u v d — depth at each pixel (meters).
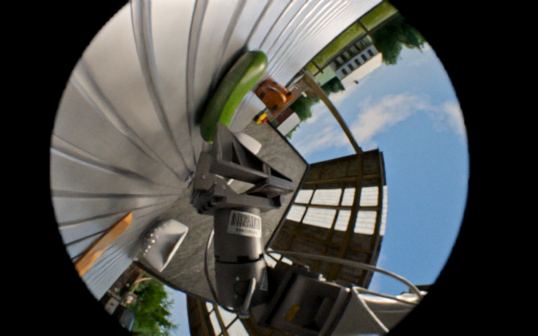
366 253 0.821
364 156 1.808
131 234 0.185
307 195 2.471
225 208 0.115
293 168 0.972
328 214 1.740
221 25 0.052
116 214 0.096
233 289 0.072
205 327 0.943
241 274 0.080
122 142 0.062
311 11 0.079
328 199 1.961
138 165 0.103
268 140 0.911
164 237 0.294
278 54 0.178
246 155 0.141
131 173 0.110
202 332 0.875
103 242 0.066
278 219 0.807
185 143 0.198
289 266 0.098
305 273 0.094
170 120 0.111
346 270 0.896
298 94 1.586
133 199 0.129
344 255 0.930
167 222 0.353
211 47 0.069
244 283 0.076
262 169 0.135
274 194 0.150
